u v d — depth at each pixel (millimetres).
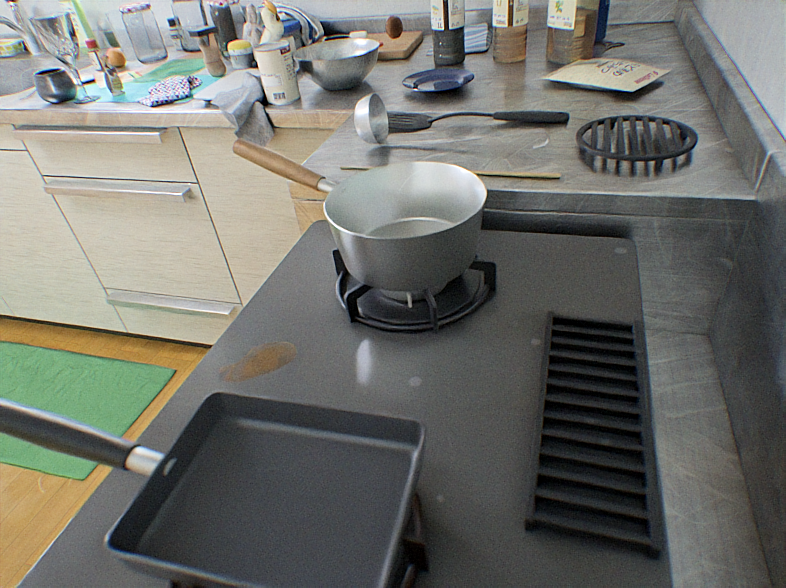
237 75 1291
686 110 861
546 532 386
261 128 1101
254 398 424
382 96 1097
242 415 439
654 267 717
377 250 527
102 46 1845
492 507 405
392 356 548
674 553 526
